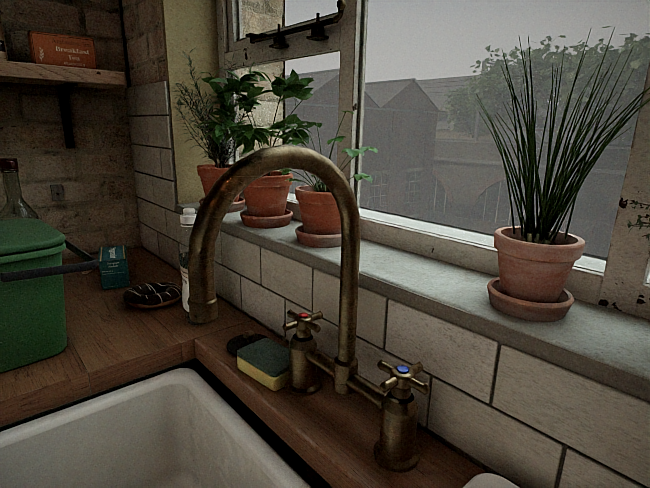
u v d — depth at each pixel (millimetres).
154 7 990
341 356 530
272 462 539
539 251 422
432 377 523
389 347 565
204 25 1010
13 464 581
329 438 524
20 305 637
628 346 397
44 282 653
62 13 1068
